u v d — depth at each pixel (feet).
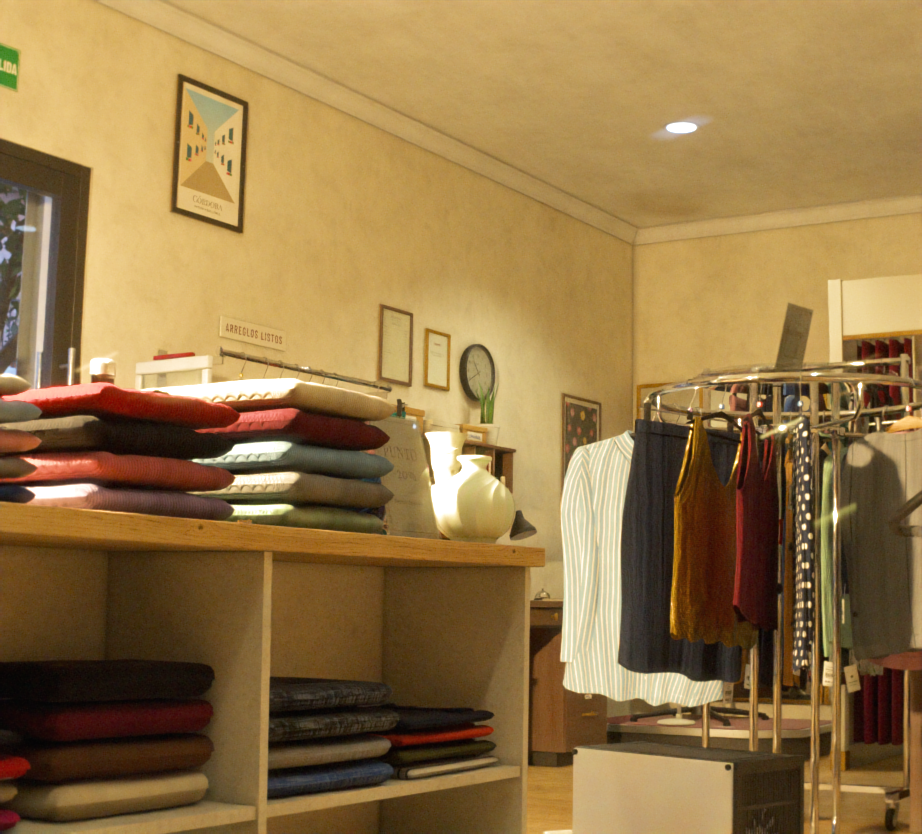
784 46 19.685
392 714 7.919
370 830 9.238
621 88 21.499
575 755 10.090
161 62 18.680
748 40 19.513
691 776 9.348
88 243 17.518
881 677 22.216
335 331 21.466
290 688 7.323
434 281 23.683
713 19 18.834
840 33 19.160
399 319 22.785
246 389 7.488
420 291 23.339
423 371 23.296
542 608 22.217
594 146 24.285
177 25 18.818
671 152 24.518
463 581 9.194
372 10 18.750
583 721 23.103
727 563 13.191
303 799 7.148
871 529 13.469
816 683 13.682
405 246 23.056
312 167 21.198
